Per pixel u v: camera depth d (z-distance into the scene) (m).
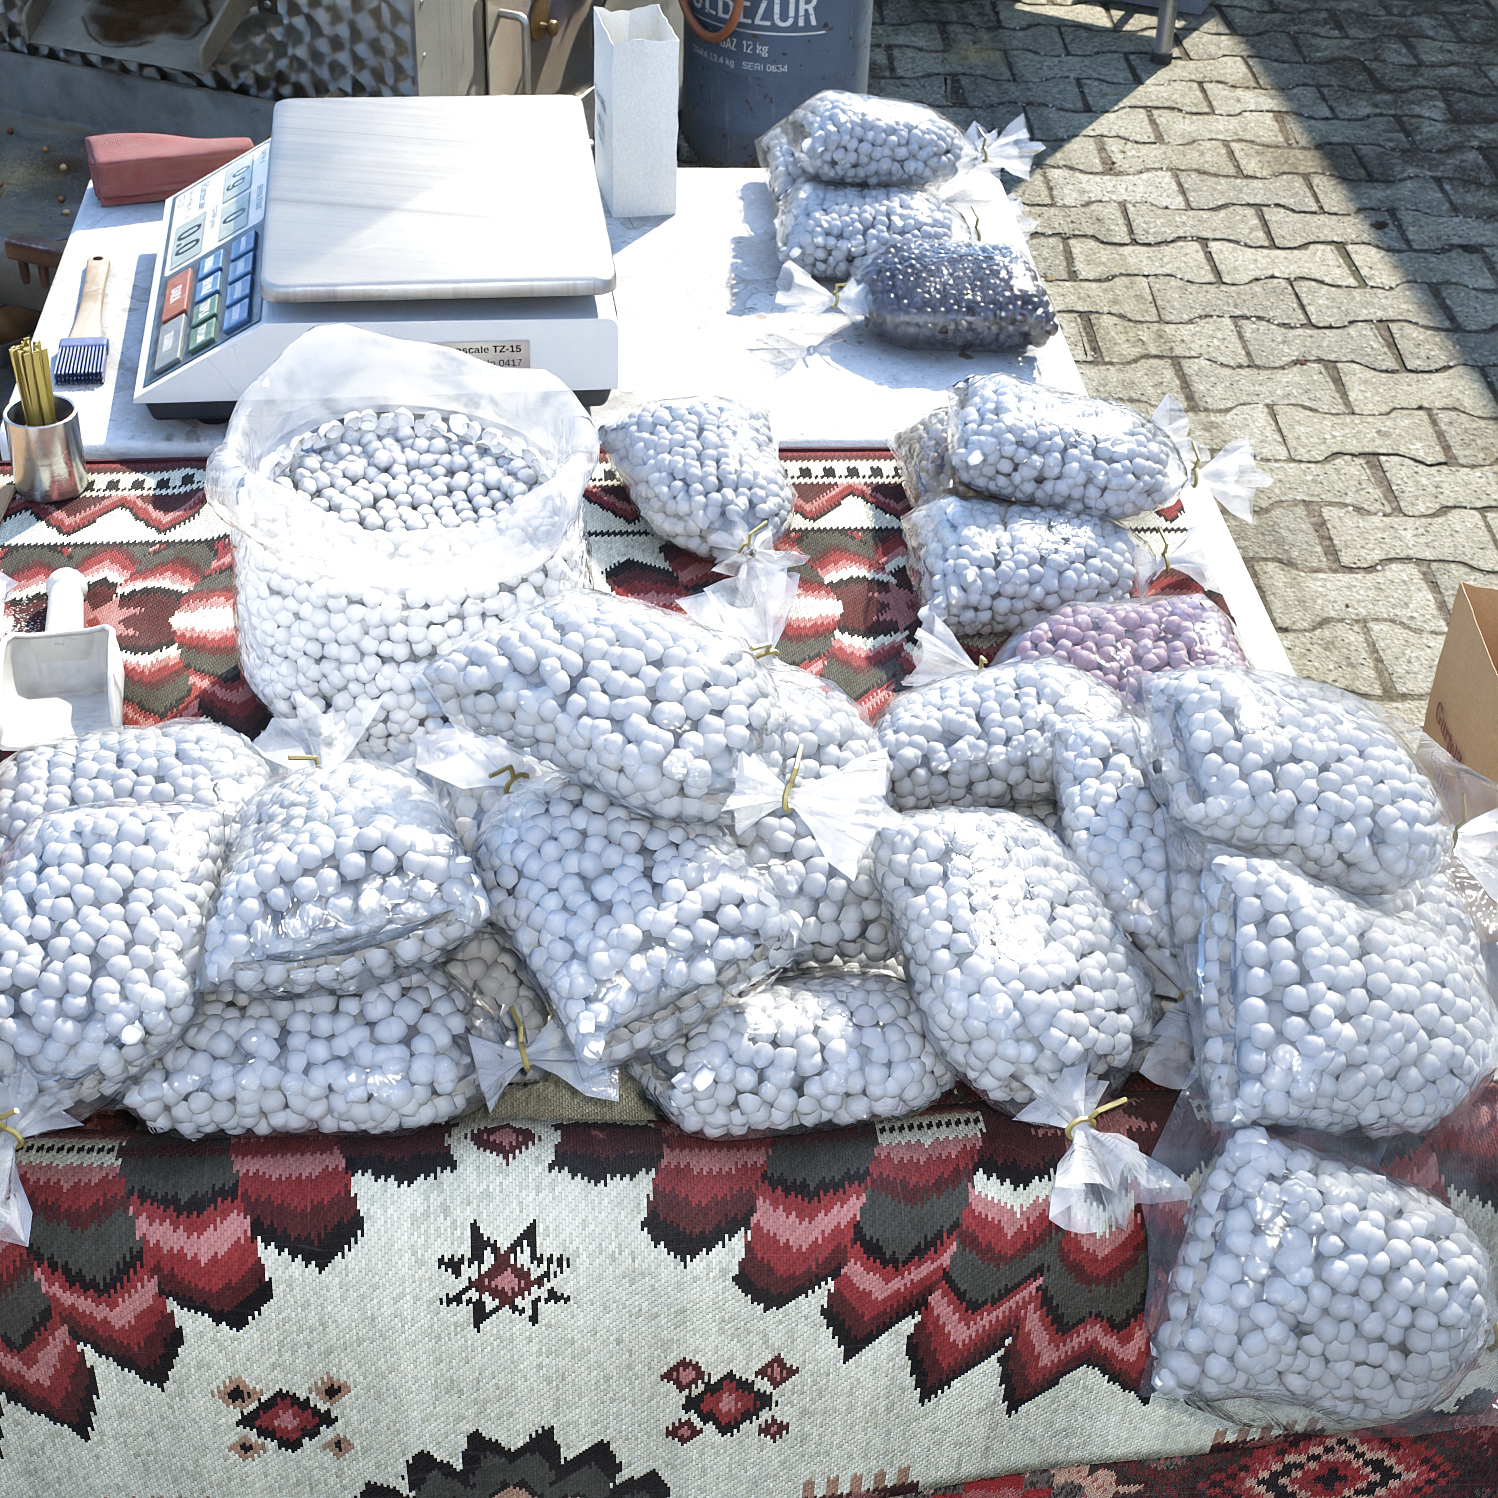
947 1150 1.027
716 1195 1.013
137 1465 1.052
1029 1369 1.056
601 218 1.698
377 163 1.762
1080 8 4.649
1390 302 3.623
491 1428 1.050
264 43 3.068
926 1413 1.067
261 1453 1.049
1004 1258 1.021
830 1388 1.049
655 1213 1.007
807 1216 1.014
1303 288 3.650
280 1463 1.055
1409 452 3.237
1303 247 3.783
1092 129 4.137
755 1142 1.034
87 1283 0.983
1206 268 3.698
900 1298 1.026
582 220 1.694
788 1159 1.025
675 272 1.902
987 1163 1.023
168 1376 1.010
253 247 1.711
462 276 1.612
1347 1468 1.168
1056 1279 1.028
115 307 1.813
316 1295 0.996
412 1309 1.004
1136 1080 1.168
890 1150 1.028
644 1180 1.013
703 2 3.623
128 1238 0.984
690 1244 1.010
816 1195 1.016
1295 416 3.309
